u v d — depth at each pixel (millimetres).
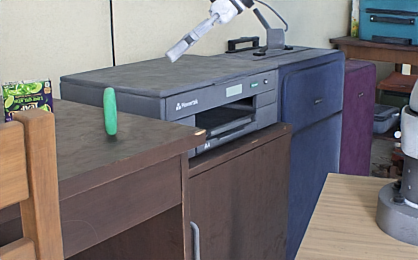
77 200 653
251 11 1903
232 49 1709
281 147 1278
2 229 565
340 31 2577
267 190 1257
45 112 476
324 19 2407
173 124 827
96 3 1324
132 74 1129
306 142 1623
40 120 465
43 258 505
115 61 1413
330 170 1821
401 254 672
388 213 725
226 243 1146
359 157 2177
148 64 1268
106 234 703
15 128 451
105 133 783
